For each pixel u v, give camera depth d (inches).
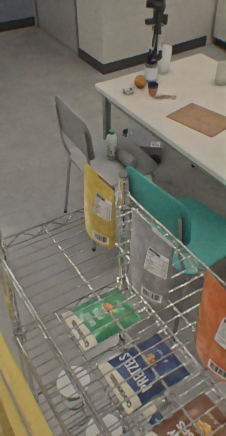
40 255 106.57
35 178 129.29
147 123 94.24
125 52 180.12
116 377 42.54
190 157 85.75
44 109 159.32
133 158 100.59
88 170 37.25
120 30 173.69
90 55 183.77
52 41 204.63
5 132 147.83
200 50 196.42
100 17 167.87
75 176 130.00
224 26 189.64
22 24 214.88
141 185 75.44
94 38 176.55
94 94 167.74
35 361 86.11
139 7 172.89
